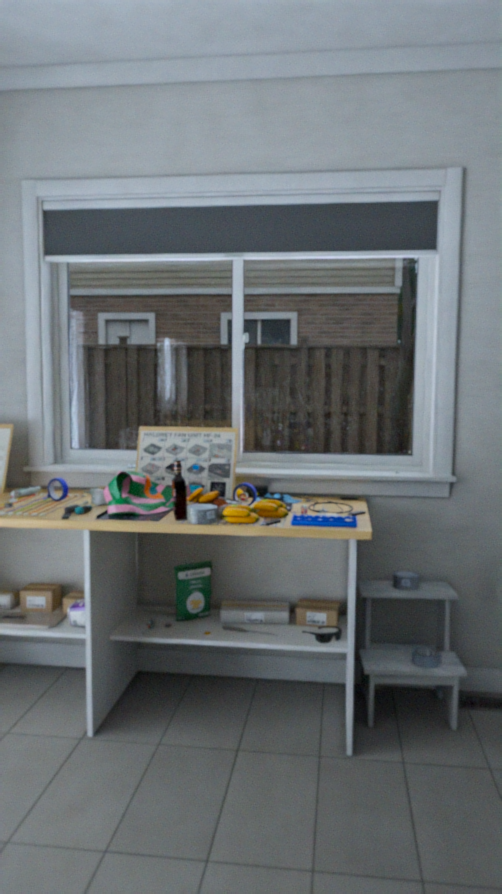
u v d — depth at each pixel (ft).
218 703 9.872
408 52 9.447
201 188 10.083
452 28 8.900
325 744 8.795
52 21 8.795
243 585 10.636
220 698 10.025
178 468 8.517
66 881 6.390
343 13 8.551
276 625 10.023
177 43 9.356
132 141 10.182
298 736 8.986
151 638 9.516
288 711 9.653
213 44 9.377
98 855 6.738
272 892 6.272
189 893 6.253
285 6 8.398
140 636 9.565
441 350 9.891
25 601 10.504
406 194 9.810
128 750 8.622
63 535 10.920
